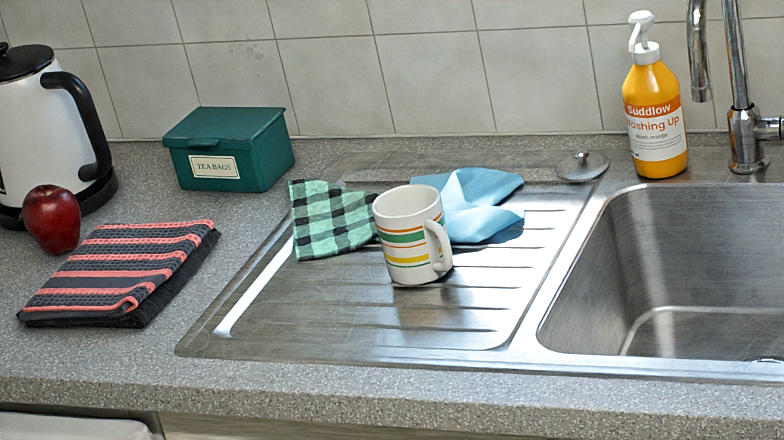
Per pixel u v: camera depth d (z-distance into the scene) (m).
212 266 2.070
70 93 2.193
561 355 1.724
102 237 2.144
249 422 1.861
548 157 2.144
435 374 1.745
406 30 2.215
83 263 2.088
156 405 1.859
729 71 1.956
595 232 1.962
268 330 1.907
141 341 1.937
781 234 1.983
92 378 1.884
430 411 1.711
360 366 1.790
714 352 1.979
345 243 2.048
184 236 2.089
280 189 2.230
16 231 2.283
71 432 1.913
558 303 1.839
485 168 2.125
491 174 2.121
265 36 2.305
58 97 2.242
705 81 1.782
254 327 1.920
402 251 1.902
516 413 1.669
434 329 1.833
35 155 2.238
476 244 1.983
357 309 1.909
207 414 1.836
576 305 1.890
